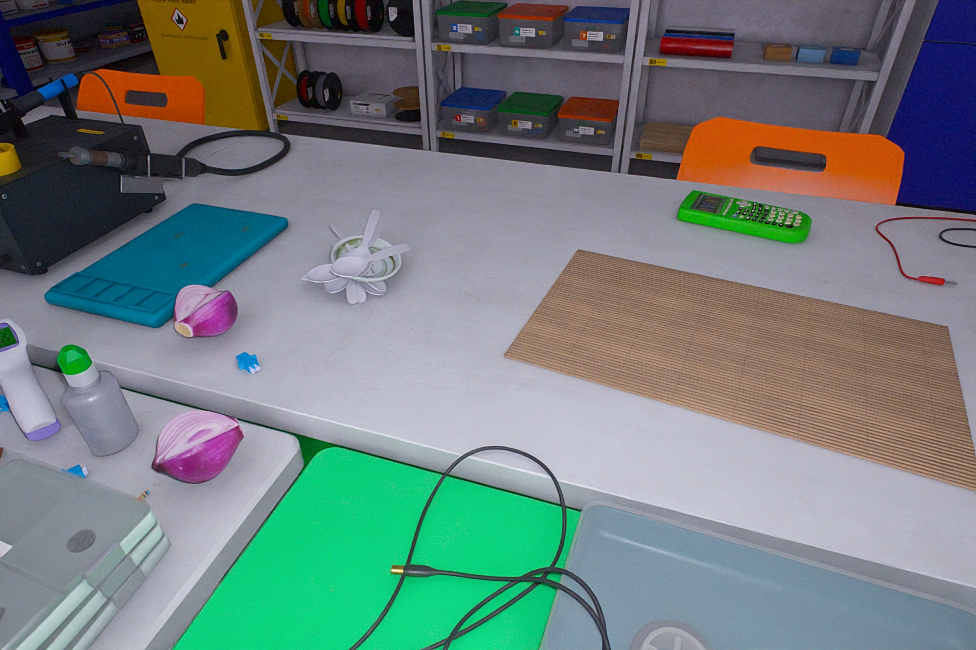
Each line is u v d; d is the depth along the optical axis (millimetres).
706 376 692
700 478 582
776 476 583
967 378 689
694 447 613
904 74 2395
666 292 830
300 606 507
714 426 636
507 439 625
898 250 919
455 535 559
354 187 1128
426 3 2857
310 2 3117
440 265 901
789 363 708
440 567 533
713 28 2806
